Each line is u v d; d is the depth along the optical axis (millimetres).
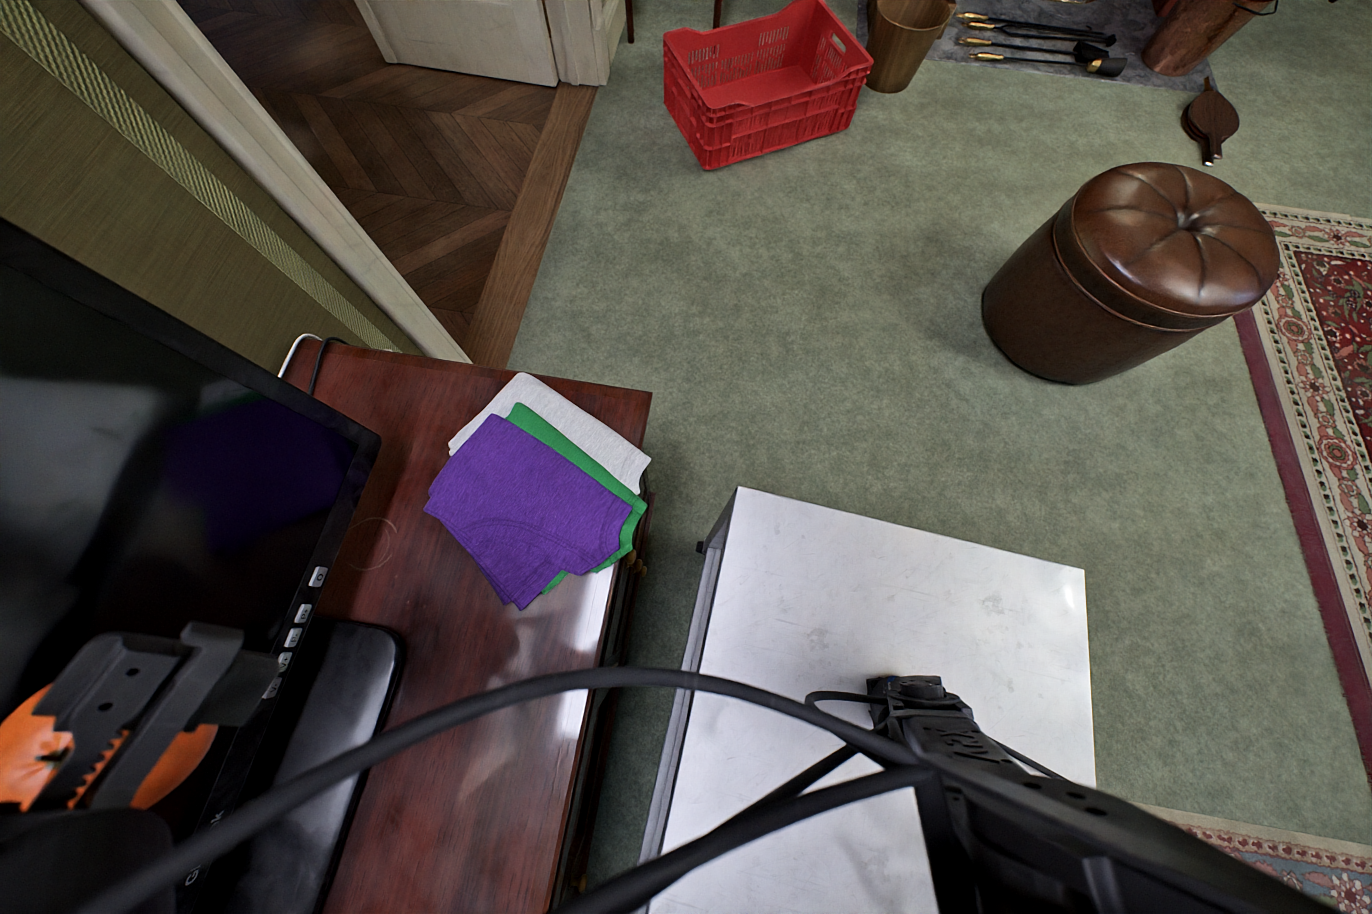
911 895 432
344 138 1551
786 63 1673
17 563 223
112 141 402
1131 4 1873
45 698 151
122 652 156
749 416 1228
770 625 510
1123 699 1012
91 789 153
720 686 182
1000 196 1510
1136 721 998
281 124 1568
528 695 157
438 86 1646
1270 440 1229
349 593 475
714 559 885
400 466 522
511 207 1460
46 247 215
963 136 1603
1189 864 115
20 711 191
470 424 528
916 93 1675
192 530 301
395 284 769
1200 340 1333
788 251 1419
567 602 475
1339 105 1690
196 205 473
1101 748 979
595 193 1486
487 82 1657
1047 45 1775
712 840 138
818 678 493
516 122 1590
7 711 228
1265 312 1360
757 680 491
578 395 556
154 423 270
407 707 441
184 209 463
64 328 226
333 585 477
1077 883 128
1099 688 1018
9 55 339
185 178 458
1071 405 1255
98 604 258
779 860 439
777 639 505
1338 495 1171
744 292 1364
